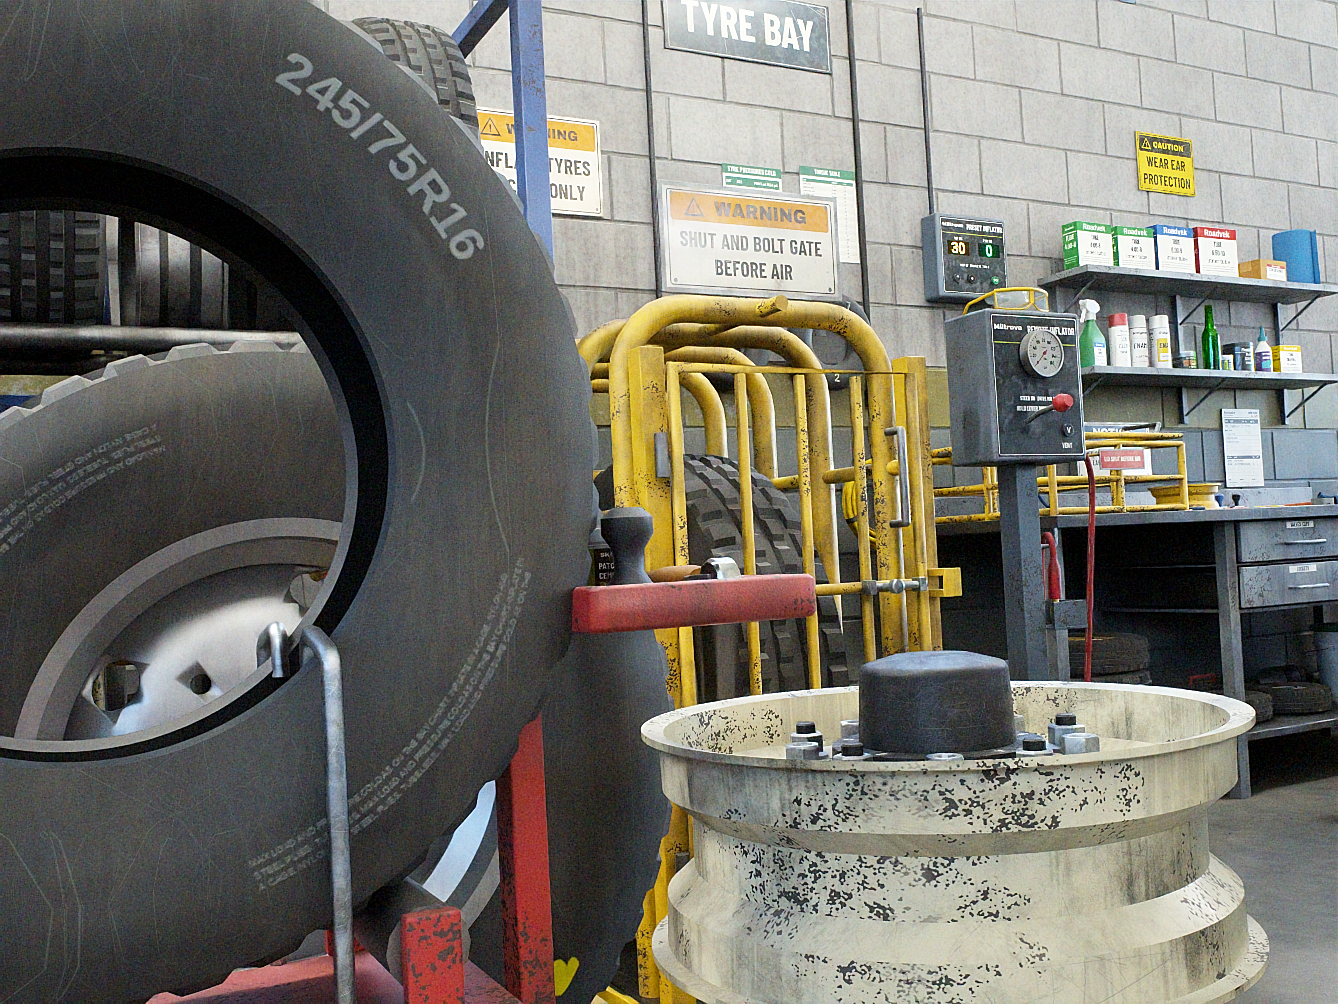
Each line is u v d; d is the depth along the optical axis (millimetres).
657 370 2318
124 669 2045
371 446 1062
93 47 825
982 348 2653
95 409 1420
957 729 1236
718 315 2502
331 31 903
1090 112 4617
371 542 1060
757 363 3806
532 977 1016
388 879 895
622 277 3708
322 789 867
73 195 961
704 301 2486
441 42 2607
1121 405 4609
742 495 2359
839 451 4027
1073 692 1508
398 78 925
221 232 1014
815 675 2406
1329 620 4939
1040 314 2709
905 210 4201
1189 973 1069
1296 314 4941
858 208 4100
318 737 876
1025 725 1546
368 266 915
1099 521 3573
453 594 919
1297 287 4729
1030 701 1543
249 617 1557
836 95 4095
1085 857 1067
